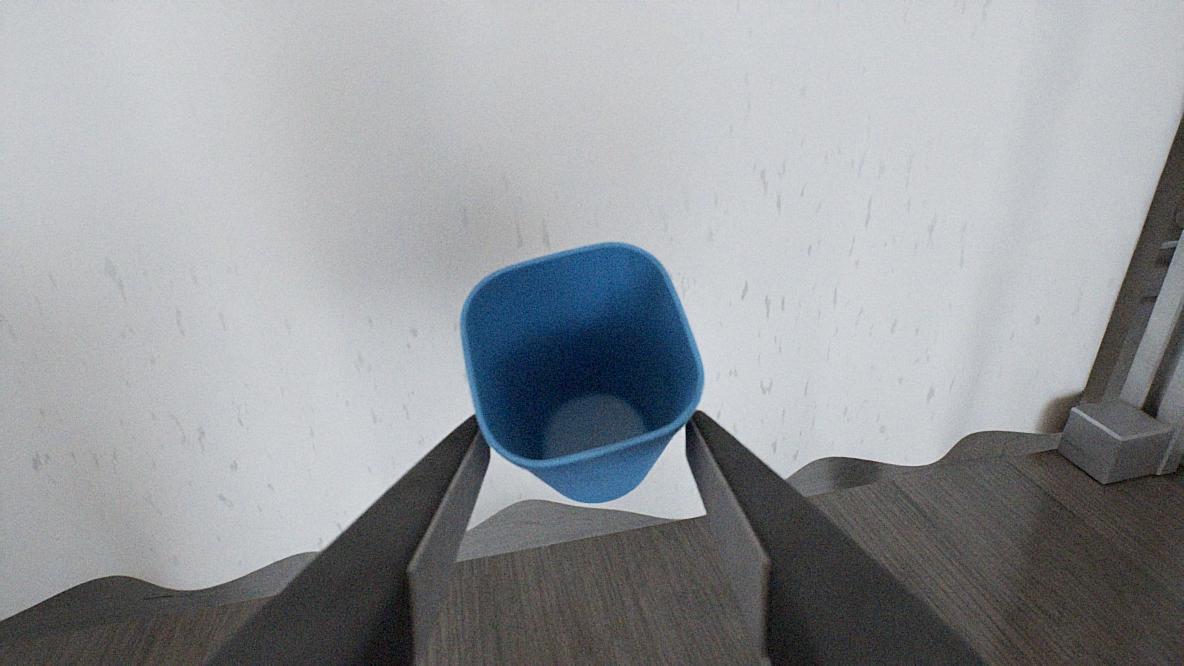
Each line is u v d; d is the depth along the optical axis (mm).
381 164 272
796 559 107
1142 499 380
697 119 284
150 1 242
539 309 213
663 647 303
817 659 86
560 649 304
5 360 291
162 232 276
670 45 271
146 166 265
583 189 305
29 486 318
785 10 276
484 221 313
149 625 322
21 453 311
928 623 89
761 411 368
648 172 295
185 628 320
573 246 318
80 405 294
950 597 323
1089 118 349
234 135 254
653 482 371
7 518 317
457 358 330
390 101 265
